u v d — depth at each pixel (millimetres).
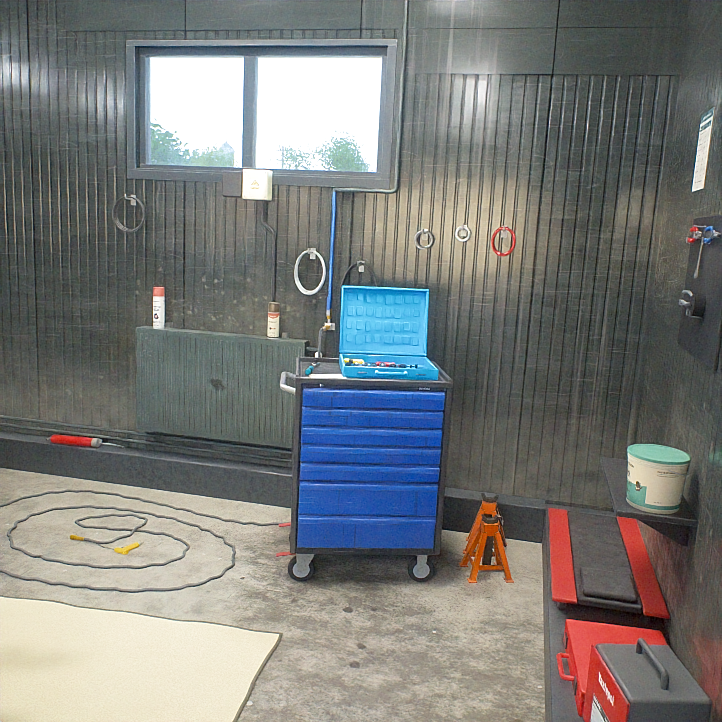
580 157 3651
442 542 3828
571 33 3563
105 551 3523
